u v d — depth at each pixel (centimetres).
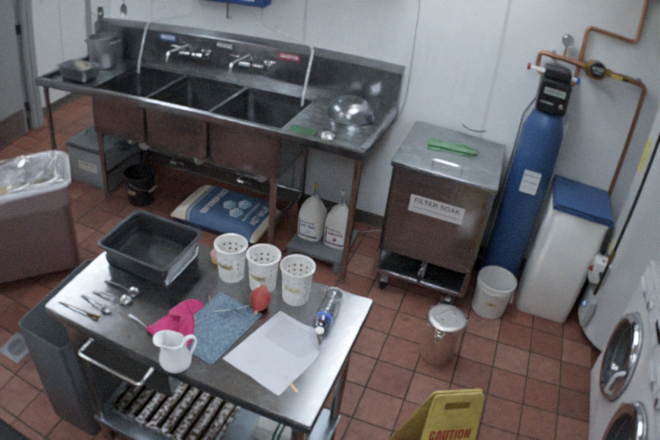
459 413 196.1
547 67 269.0
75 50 509.5
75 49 508.9
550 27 272.3
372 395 264.9
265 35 341.1
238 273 192.6
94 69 340.8
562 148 306.2
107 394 227.8
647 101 269.2
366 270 346.0
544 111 278.3
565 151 306.4
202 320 171.6
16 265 283.0
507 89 301.7
